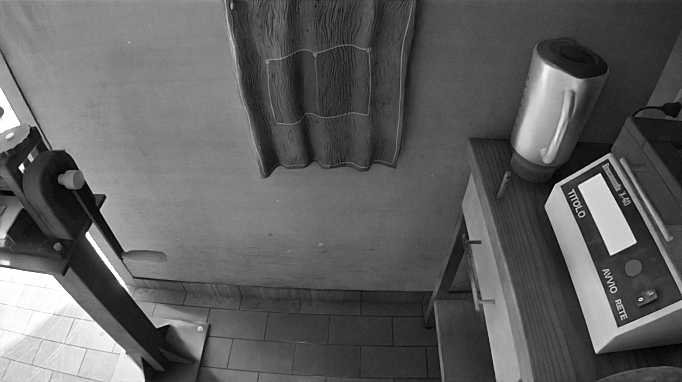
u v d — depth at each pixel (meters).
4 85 0.923
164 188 1.184
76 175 0.700
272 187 1.151
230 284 1.557
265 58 0.774
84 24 0.810
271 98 0.832
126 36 0.833
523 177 0.789
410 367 1.361
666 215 0.460
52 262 0.767
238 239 1.341
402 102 0.814
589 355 0.513
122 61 0.879
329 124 0.874
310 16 0.701
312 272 1.455
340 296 1.545
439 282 1.243
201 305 1.571
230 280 1.538
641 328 0.443
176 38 0.835
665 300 0.426
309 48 0.750
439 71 0.858
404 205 1.171
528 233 0.688
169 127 1.015
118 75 0.907
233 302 1.580
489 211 0.738
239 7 0.701
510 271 0.633
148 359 1.270
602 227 0.557
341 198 1.166
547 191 0.761
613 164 0.593
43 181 0.664
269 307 1.561
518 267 0.637
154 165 1.117
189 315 1.537
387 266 1.400
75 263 0.880
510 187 0.773
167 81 0.916
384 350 1.414
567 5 0.719
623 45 0.759
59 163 0.709
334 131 0.889
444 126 0.963
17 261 0.767
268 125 0.901
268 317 1.529
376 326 1.486
